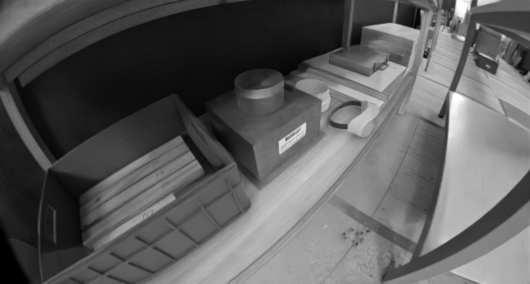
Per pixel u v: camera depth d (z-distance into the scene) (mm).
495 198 384
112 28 321
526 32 161
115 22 322
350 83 769
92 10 195
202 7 542
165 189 359
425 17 827
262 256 309
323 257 521
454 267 197
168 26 482
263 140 397
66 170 233
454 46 3921
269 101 452
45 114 210
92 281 90
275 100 463
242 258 291
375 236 571
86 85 324
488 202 382
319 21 1053
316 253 535
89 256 101
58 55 204
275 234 341
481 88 1717
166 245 224
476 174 487
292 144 497
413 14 3091
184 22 519
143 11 376
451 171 519
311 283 444
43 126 206
